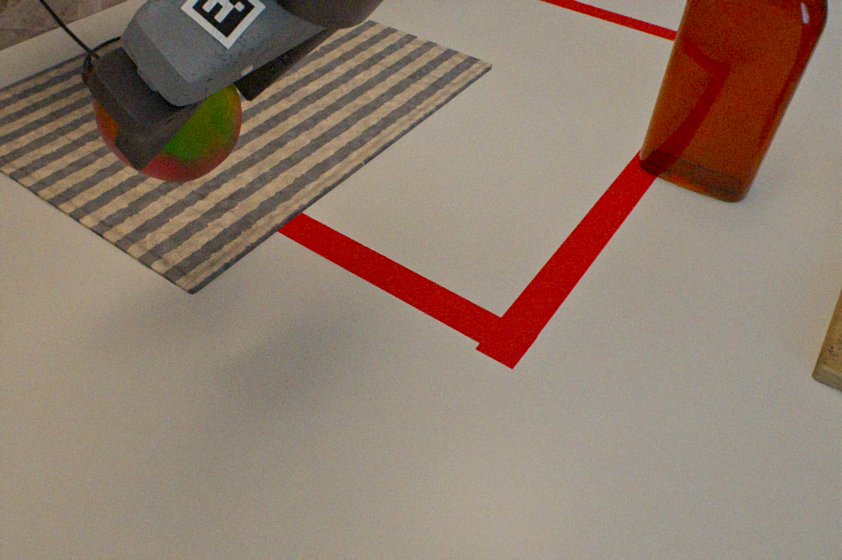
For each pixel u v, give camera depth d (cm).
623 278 49.0
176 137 33.9
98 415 39.5
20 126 59.7
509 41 75.3
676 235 52.6
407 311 46.1
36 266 48.0
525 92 67.4
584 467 38.1
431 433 39.3
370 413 40.2
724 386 42.4
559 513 36.1
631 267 49.8
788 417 40.9
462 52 73.1
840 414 41.1
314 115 62.5
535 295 47.5
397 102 64.5
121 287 46.8
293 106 63.4
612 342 44.7
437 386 41.7
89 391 40.6
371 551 34.3
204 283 46.9
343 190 55.3
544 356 43.6
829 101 68.1
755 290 48.5
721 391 42.1
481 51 73.4
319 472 37.3
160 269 47.6
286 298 46.6
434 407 40.6
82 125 60.1
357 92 65.6
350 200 54.4
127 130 25.0
